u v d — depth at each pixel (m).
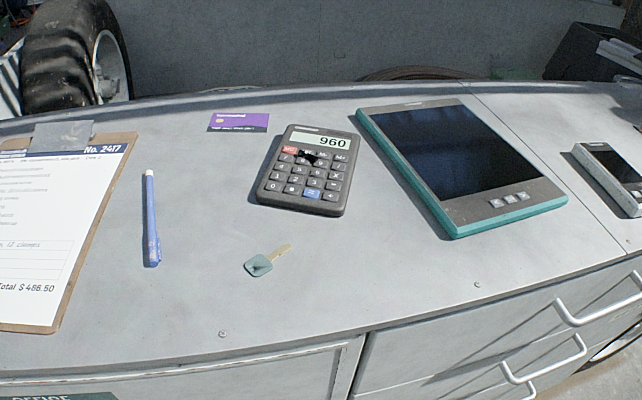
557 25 1.931
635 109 0.713
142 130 0.527
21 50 0.816
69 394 0.305
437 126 0.542
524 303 0.395
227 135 0.525
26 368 0.258
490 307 0.373
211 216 0.407
